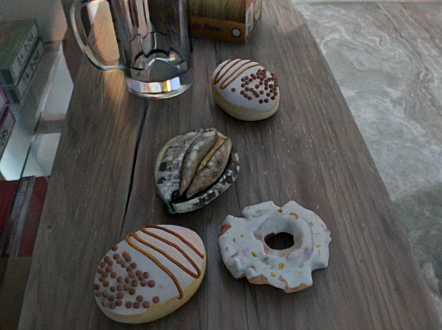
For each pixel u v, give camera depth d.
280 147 0.428
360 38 1.539
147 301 0.279
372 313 0.304
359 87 1.325
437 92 1.307
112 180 0.402
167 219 0.369
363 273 0.328
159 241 0.304
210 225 0.364
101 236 0.358
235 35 0.562
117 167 0.414
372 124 1.201
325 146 0.428
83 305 0.314
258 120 0.458
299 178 0.399
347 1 1.751
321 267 0.321
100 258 0.343
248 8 0.539
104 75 0.524
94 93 0.499
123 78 0.518
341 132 0.442
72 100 0.491
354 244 0.347
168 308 0.289
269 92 0.437
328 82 0.504
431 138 1.158
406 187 1.035
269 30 0.593
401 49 1.487
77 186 0.398
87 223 0.368
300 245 0.321
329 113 0.464
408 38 1.544
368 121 1.211
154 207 0.379
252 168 0.409
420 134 1.170
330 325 0.300
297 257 0.312
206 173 0.352
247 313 0.308
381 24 1.618
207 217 0.370
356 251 0.342
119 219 0.370
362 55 1.456
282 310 0.309
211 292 0.321
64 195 0.390
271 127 0.449
